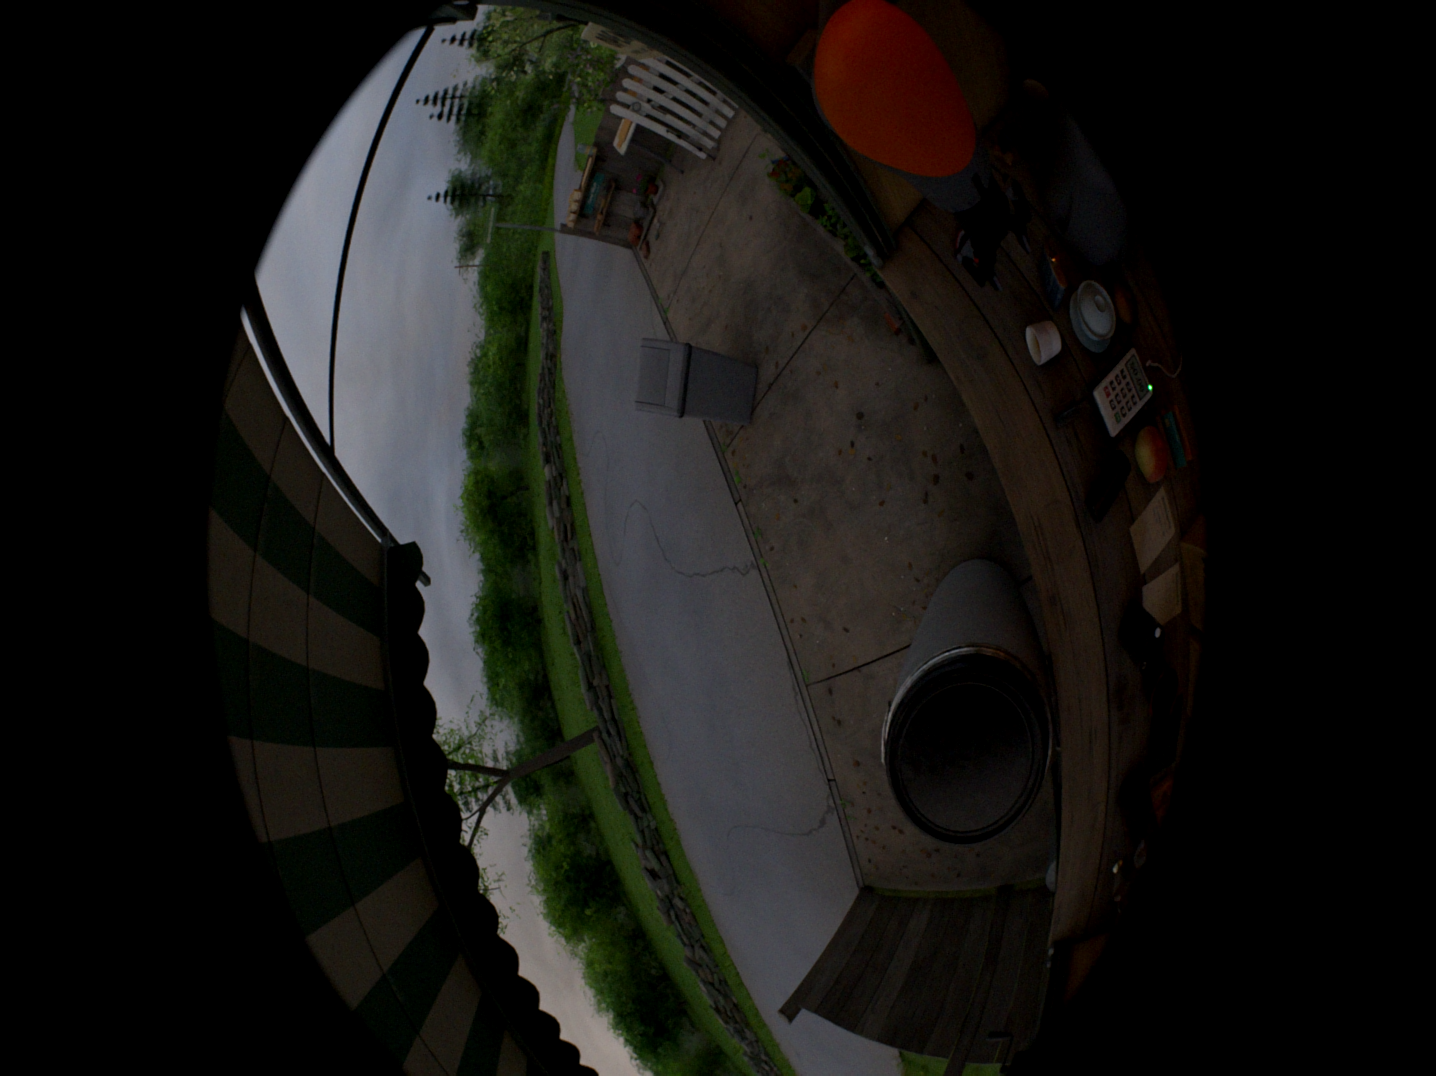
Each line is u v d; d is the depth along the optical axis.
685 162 2.057
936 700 0.485
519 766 5.571
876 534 1.416
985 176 0.090
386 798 0.282
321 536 0.233
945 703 0.467
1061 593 0.295
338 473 0.282
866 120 0.099
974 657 0.420
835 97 0.096
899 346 1.135
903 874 1.274
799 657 1.938
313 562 0.205
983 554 0.959
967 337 0.395
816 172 0.314
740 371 1.794
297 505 0.159
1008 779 0.327
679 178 2.174
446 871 0.353
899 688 0.628
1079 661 0.250
